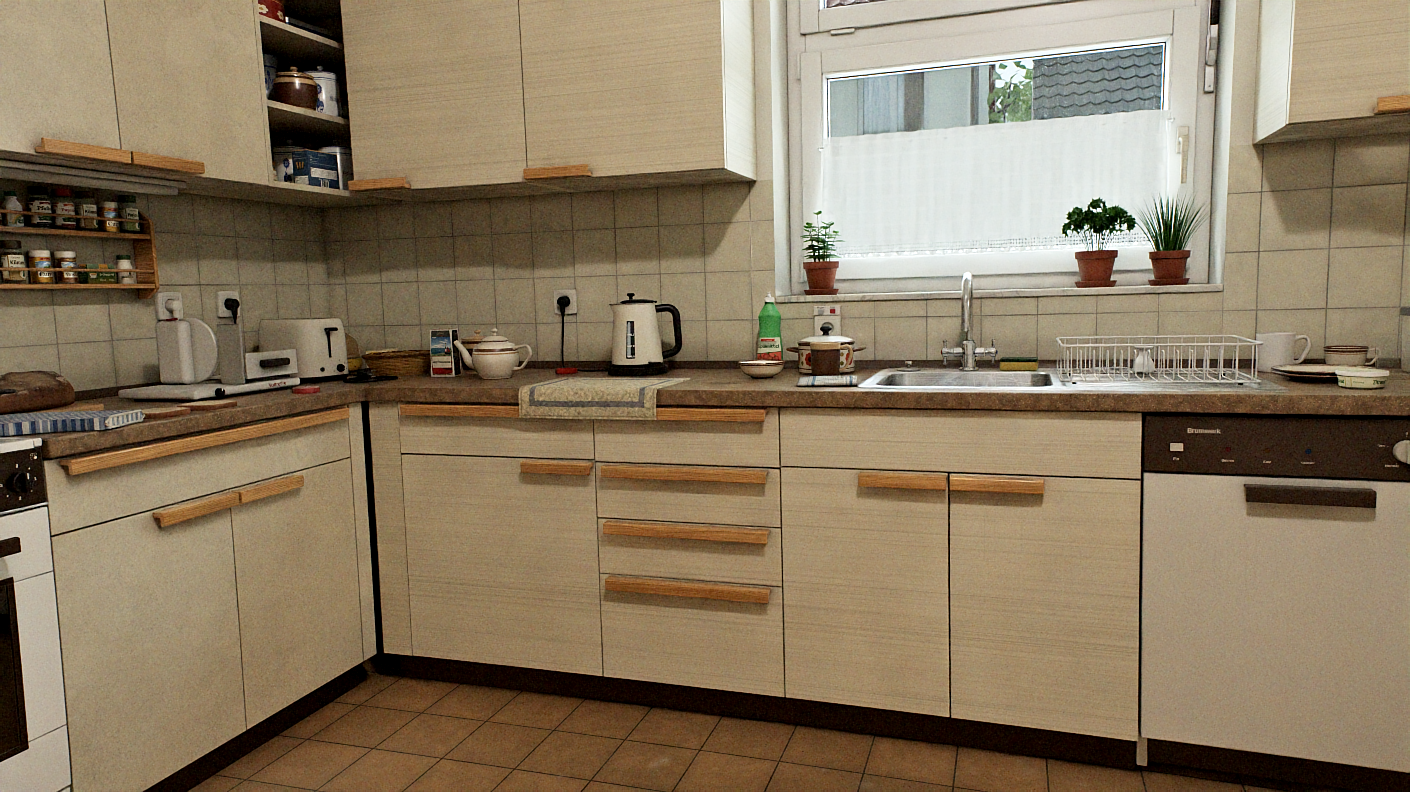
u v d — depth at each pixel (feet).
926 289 9.519
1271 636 6.541
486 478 8.401
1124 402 6.596
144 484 6.581
